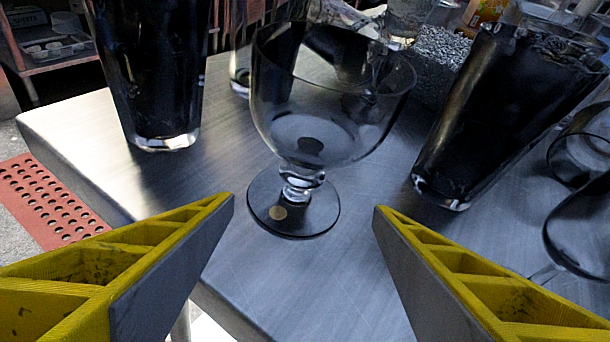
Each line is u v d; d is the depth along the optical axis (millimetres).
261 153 300
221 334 740
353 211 268
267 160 294
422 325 66
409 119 410
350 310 202
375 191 292
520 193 336
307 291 206
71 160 247
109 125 286
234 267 208
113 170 249
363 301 209
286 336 183
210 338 730
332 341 186
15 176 1214
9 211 1112
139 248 62
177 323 548
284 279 209
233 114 338
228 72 406
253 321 186
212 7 2256
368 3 4627
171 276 64
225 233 226
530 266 262
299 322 190
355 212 267
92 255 61
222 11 2222
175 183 251
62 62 1532
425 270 67
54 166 267
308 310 197
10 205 1127
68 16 1764
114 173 246
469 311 51
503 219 299
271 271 212
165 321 63
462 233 274
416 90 442
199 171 266
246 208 247
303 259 223
